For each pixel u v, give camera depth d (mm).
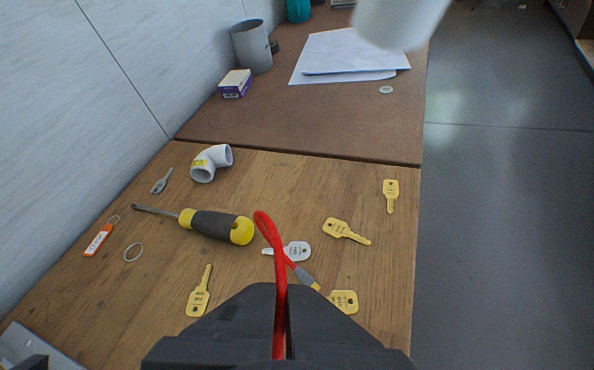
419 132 373
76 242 355
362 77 502
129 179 429
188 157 436
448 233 1183
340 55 579
